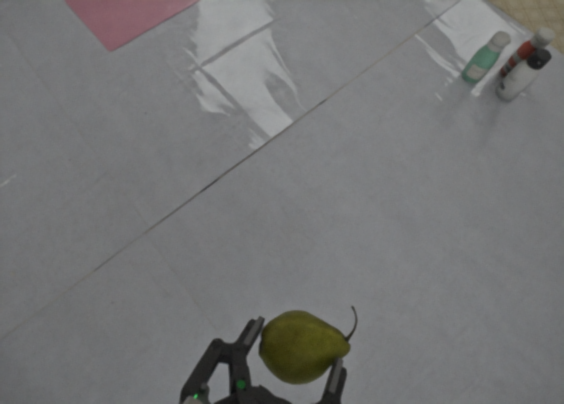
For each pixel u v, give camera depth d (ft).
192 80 2.108
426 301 1.667
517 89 1.999
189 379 0.990
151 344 1.575
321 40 2.243
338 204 1.838
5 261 1.696
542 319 1.648
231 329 1.603
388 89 2.114
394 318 1.636
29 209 1.794
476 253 1.757
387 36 2.264
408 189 1.877
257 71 2.142
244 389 0.991
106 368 1.536
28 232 1.750
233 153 1.931
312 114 2.030
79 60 2.148
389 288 1.686
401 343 1.597
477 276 1.715
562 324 1.641
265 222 1.795
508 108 2.082
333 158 1.936
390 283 1.695
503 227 1.810
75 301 1.633
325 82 2.120
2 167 1.877
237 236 1.765
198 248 1.739
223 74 2.129
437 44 2.251
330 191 1.864
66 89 2.066
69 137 1.949
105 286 1.662
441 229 1.799
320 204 1.836
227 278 1.689
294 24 2.288
